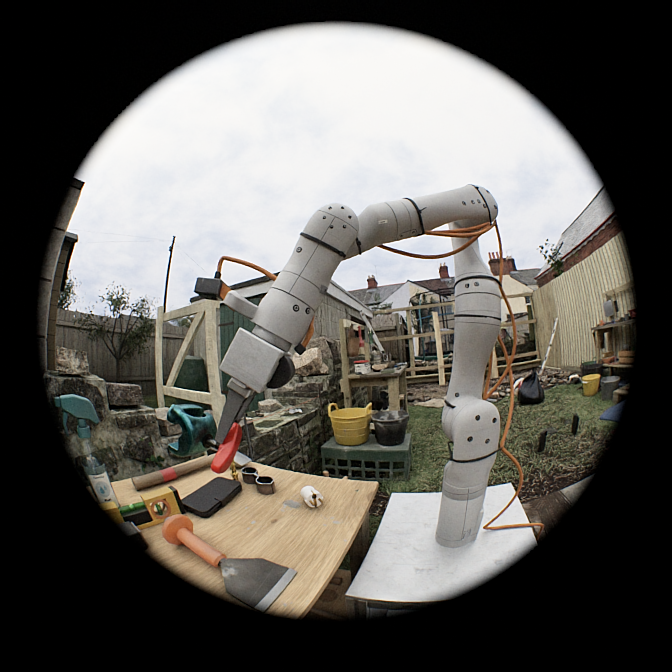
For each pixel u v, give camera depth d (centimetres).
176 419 25.4
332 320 343.3
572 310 275.5
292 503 39.0
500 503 35.6
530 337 461.2
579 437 85.8
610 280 153.1
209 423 28.9
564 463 71.6
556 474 67.0
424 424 225.5
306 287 29.5
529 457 99.8
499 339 39.2
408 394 400.4
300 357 204.1
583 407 126.4
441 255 36.8
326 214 29.4
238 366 24.8
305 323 30.2
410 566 24.7
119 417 43.7
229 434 27.5
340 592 32.5
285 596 13.2
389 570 24.7
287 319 28.4
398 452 122.6
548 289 367.0
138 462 44.5
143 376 388.7
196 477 44.8
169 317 98.2
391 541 34.0
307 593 14.2
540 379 272.4
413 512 43.9
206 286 29.5
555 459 81.0
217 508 32.6
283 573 17.7
